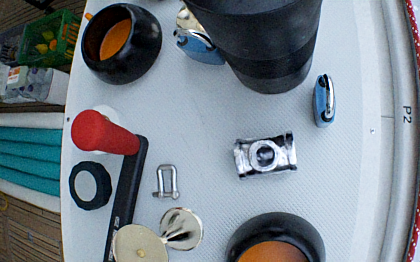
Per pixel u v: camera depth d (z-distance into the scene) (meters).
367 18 0.304
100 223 0.375
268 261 0.302
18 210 1.531
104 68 0.324
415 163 0.288
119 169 0.372
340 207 0.298
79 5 1.513
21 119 1.447
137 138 0.332
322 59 0.316
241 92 0.338
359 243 0.288
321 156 0.309
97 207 0.361
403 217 0.287
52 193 1.341
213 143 0.341
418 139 0.289
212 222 0.334
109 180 0.368
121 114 0.371
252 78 0.267
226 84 0.343
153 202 0.355
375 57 0.299
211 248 0.332
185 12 0.361
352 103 0.303
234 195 0.330
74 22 1.377
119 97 0.381
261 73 0.242
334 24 0.314
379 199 0.324
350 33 0.308
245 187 0.328
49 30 1.570
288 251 0.298
